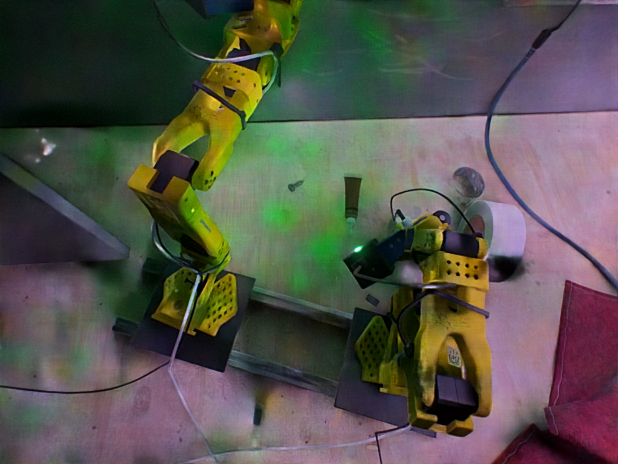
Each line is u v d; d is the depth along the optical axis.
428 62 0.554
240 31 0.354
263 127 0.651
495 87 0.616
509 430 0.469
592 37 0.534
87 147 0.619
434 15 0.480
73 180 0.592
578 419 0.442
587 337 0.517
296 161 0.624
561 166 0.642
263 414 0.465
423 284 0.310
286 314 0.517
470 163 0.637
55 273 0.528
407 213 0.592
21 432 0.447
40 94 0.565
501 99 0.646
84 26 0.463
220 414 0.463
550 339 0.518
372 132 0.656
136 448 0.445
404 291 0.378
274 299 0.508
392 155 0.637
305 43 0.507
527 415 0.477
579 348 0.510
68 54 0.500
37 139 0.621
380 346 0.462
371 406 0.449
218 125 0.317
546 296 0.543
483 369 0.282
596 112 0.696
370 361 0.454
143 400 0.466
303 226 0.575
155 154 0.302
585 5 0.484
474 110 0.669
